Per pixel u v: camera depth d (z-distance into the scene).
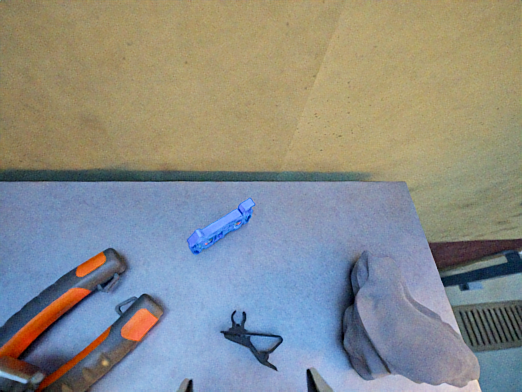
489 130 0.244
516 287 1.115
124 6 0.128
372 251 0.239
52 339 0.177
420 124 0.228
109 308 0.190
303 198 0.253
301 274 0.221
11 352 0.158
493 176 0.331
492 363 0.966
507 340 1.014
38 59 0.148
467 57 0.171
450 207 0.419
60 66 0.153
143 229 0.218
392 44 0.158
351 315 0.201
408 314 0.190
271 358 0.191
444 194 0.370
